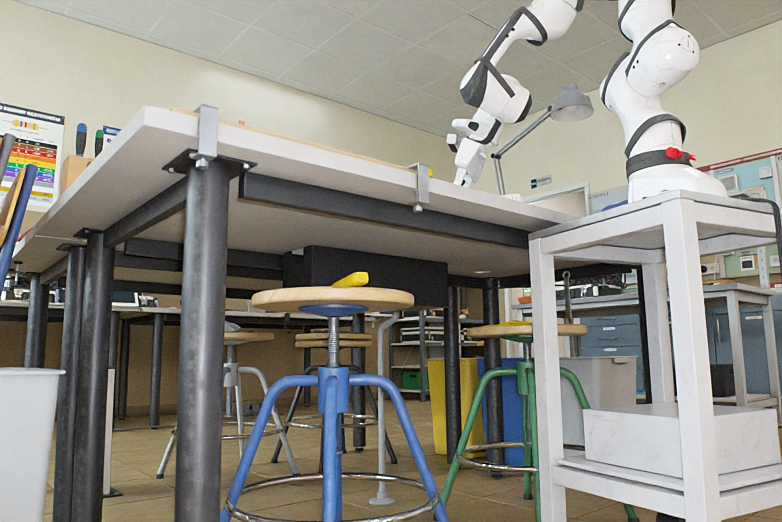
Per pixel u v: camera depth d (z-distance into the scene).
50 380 0.698
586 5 4.241
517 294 7.398
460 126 1.488
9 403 0.667
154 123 0.694
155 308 3.499
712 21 4.425
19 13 4.049
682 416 0.887
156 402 3.494
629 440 1.054
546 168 5.995
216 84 5.019
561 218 1.248
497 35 1.406
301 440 3.003
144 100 4.583
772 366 3.105
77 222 1.176
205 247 0.790
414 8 4.278
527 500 1.700
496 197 1.109
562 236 1.166
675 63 1.108
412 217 1.079
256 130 0.808
